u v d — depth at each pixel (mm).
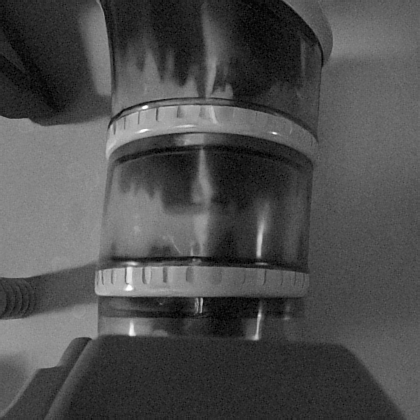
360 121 181
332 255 191
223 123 102
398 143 185
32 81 146
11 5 153
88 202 168
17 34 150
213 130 103
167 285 107
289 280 127
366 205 189
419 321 201
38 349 176
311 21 114
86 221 170
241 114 104
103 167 166
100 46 157
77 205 167
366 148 184
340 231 189
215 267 110
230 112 103
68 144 162
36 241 167
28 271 169
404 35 175
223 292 112
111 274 111
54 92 158
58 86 158
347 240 190
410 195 191
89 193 167
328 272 192
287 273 126
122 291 109
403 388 206
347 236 190
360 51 174
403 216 192
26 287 167
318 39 120
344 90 177
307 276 140
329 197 186
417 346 203
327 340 197
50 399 84
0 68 131
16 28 152
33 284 170
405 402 207
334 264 191
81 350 109
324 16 116
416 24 175
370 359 201
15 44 146
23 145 159
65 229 168
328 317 195
